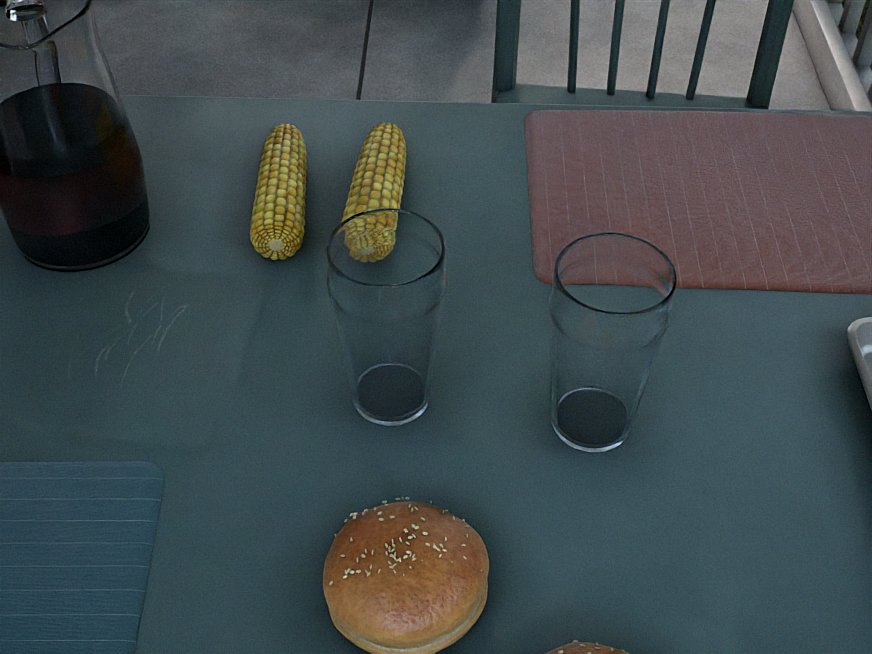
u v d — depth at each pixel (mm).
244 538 750
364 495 776
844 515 767
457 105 1113
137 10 2695
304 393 842
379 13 2695
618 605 716
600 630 704
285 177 962
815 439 814
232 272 936
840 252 956
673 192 1012
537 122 1088
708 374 859
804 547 749
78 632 697
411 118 1096
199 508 767
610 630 704
